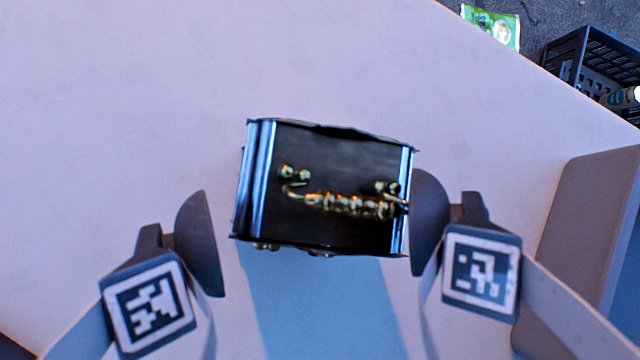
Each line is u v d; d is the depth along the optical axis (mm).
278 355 235
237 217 143
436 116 275
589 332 67
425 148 271
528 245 288
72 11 218
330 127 137
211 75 235
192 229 113
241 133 238
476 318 272
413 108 270
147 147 223
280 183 139
